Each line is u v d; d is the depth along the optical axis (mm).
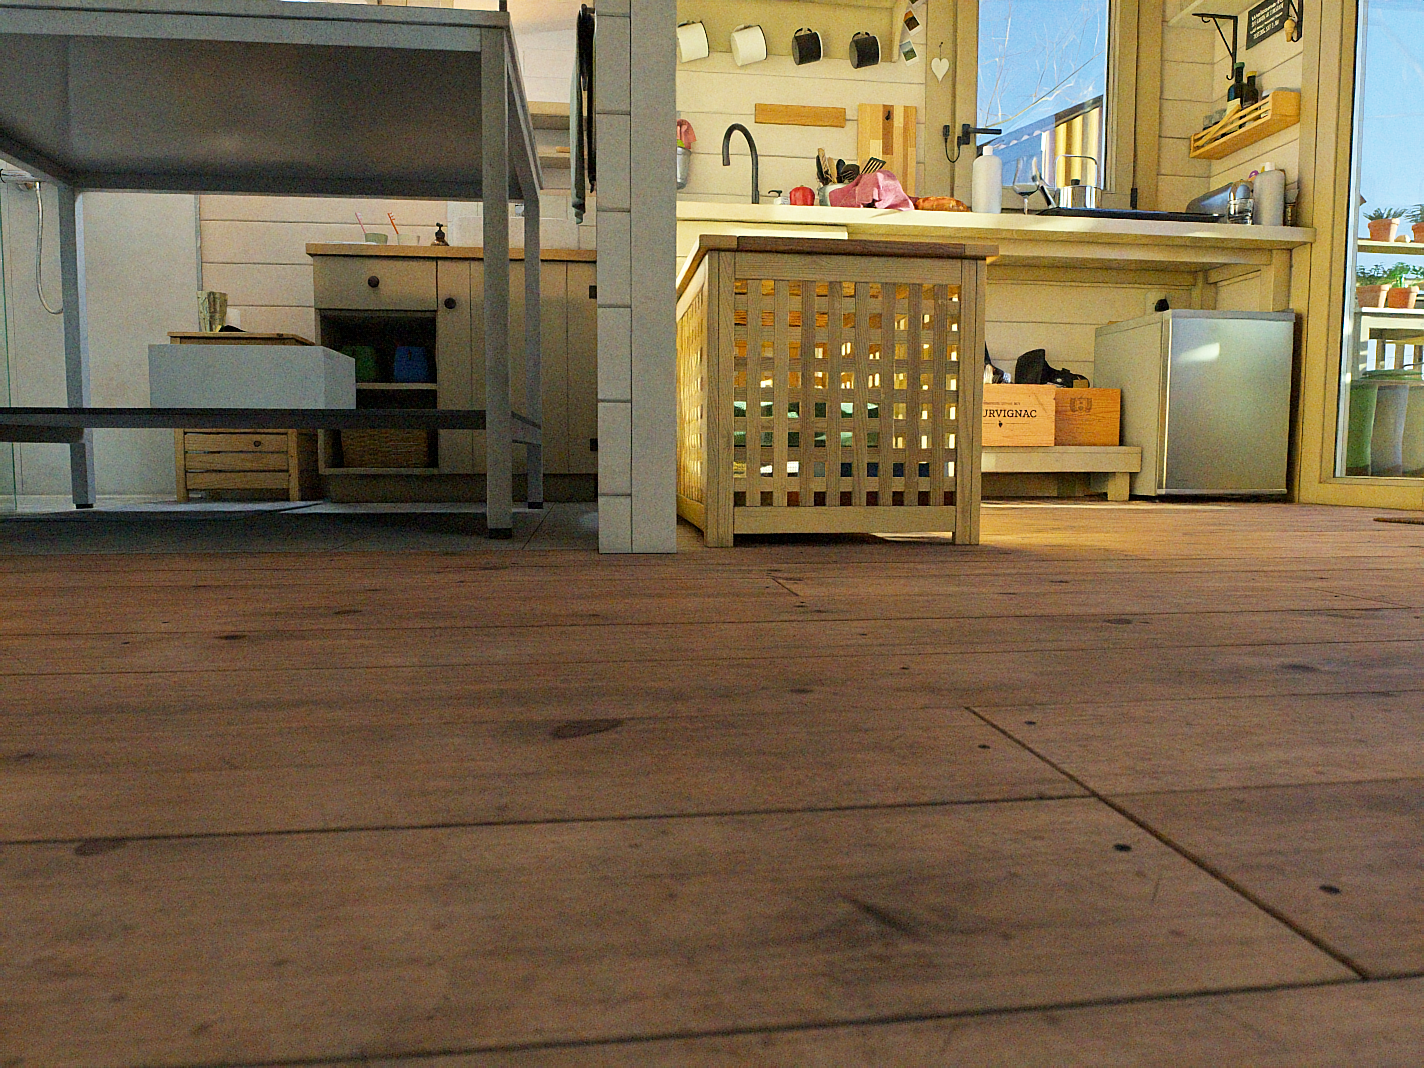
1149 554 1447
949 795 415
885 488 1568
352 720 533
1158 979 269
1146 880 332
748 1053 235
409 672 651
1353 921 301
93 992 260
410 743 488
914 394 1561
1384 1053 234
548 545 1565
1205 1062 231
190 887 324
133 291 3128
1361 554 1454
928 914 308
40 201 3008
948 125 3397
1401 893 320
